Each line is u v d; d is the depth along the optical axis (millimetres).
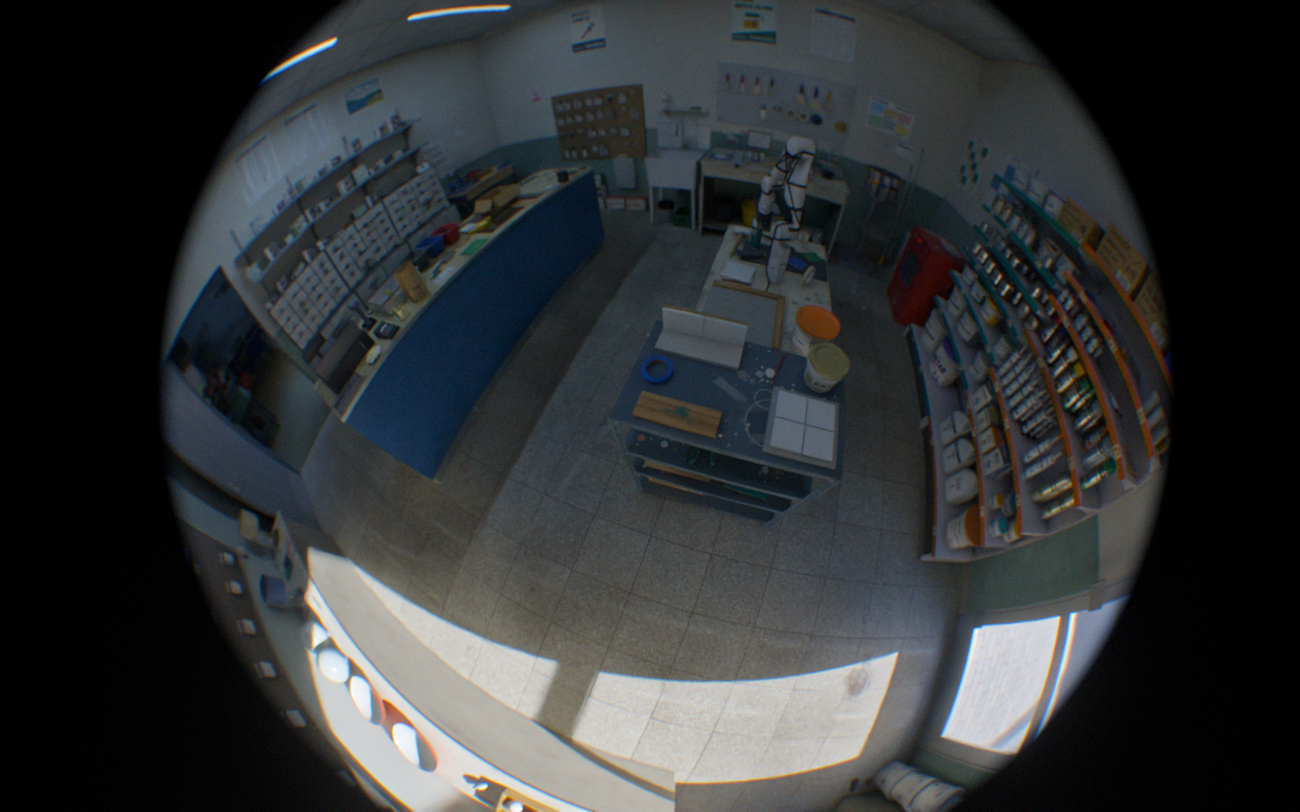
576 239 2533
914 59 983
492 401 2035
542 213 1982
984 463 1096
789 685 1016
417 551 1406
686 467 1135
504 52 1854
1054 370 637
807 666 1067
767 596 1322
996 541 851
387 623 983
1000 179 838
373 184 1712
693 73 2008
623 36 1723
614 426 1005
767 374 1037
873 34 983
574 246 2543
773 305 1376
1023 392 863
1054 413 682
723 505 1523
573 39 1766
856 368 2103
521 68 2088
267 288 958
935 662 869
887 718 735
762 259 1606
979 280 1330
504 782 355
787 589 1332
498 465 1766
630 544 1514
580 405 1997
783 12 1153
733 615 1280
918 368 1998
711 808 529
